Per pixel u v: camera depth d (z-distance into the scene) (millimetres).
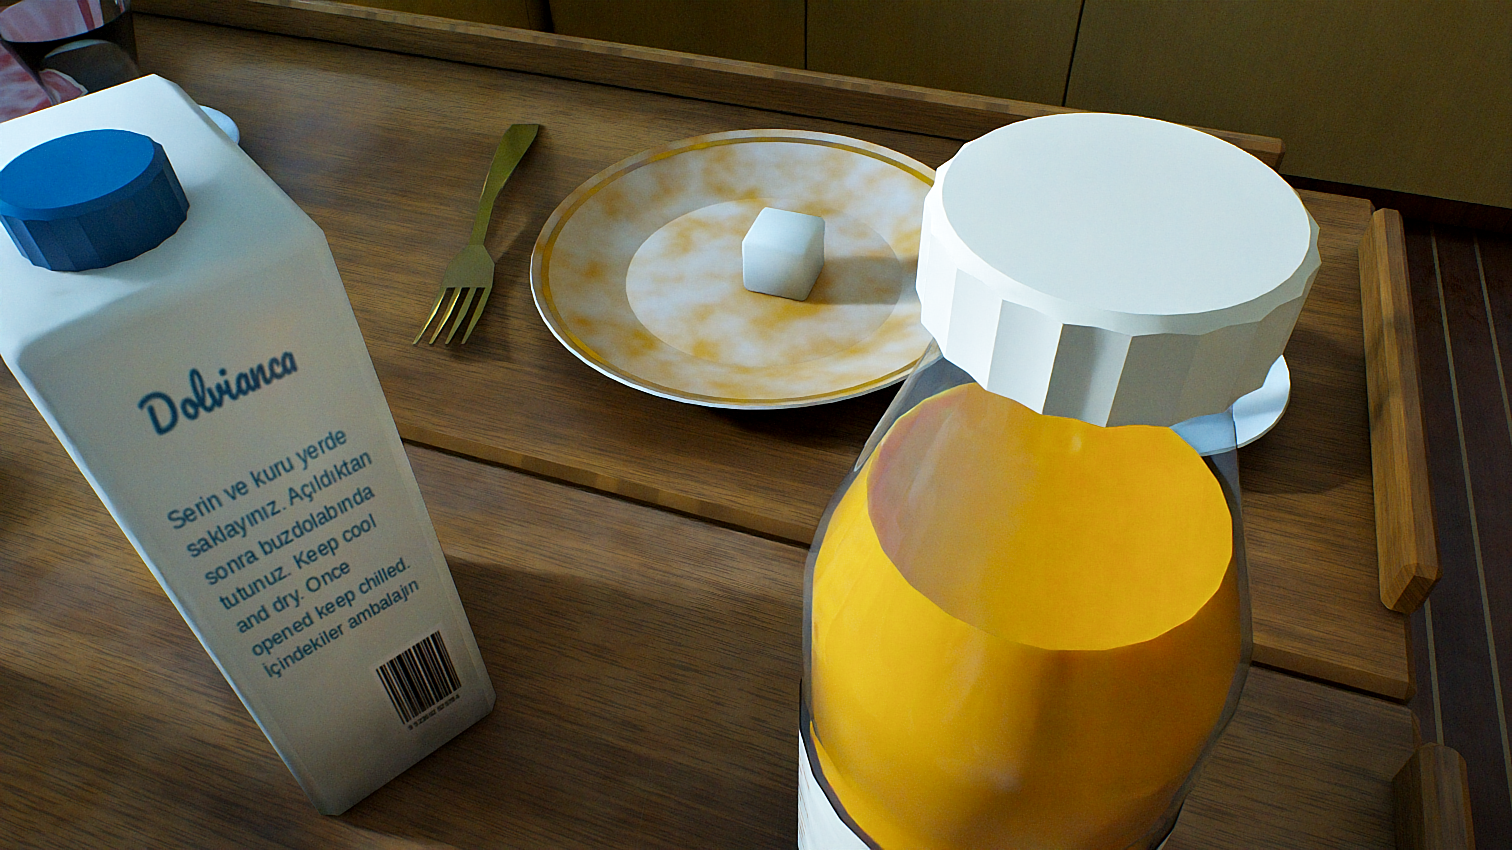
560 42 628
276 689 272
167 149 233
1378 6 1525
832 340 462
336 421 239
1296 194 128
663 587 377
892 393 445
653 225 524
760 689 348
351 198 559
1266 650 354
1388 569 362
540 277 476
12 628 372
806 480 411
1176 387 116
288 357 223
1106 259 118
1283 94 1651
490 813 320
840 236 516
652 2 1910
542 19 2036
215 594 243
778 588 376
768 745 334
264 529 242
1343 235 516
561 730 339
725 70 602
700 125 604
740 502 404
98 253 201
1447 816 287
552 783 327
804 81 590
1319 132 1671
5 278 201
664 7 1908
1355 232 517
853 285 489
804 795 216
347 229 539
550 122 610
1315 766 324
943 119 577
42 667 360
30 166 205
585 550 390
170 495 222
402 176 573
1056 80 1757
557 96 632
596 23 1978
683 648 359
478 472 418
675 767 329
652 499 410
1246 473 409
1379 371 424
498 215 545
